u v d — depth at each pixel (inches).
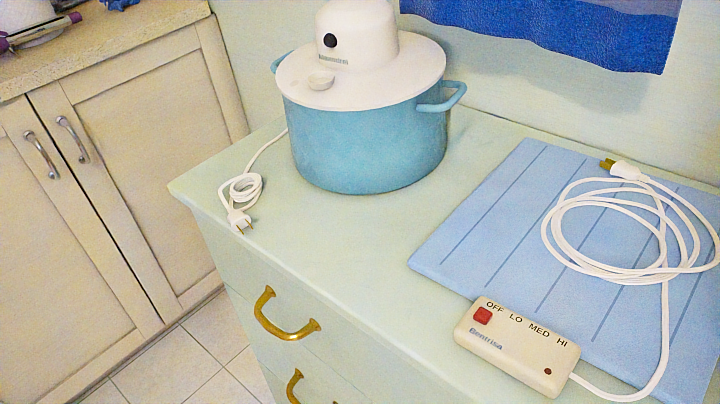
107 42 39.05
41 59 37.46
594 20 20.49
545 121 28.22
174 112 46.51
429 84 22.78
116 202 45.29
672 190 22.48
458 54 29.77
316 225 23.94
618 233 20.88
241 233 24.08
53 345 46.42
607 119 25.65
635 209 21.83
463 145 27.62
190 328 59.18
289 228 23.97
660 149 24.64
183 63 45.31
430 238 21.80
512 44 26.99
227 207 25.20
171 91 45.49
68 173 41.13
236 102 50.91
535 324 17.62
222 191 26.73
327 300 20.82
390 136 23.21
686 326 17.32
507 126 28.57
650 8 18.64
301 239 23.32
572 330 17.66
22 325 43.49
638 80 23.55
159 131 46.12
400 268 21.34
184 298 55.83
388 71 23.14
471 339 17.48
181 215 51.58
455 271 20.24
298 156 26.01
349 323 22.16
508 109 29.49
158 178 47.92
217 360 55.48
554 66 26.04
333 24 22.32
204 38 45.56
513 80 28.18
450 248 21.22
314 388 32.40
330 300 20.63
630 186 22.97
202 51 46.03
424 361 17.95
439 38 30.07
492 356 17.09
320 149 24.15
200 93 47.78
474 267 20.30
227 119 50.88
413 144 24.05
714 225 20.66
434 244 21.49
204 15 44.20
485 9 23.27
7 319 42.31
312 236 23.39
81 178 42.09
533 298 18.86
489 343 17.22
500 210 22.66
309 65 24.49
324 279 21.32
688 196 22.09
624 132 25.42
